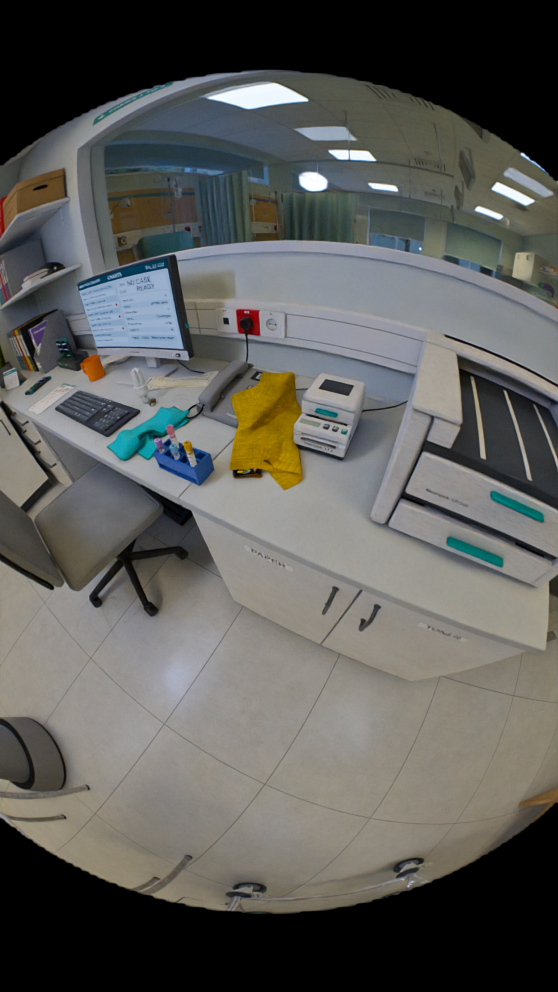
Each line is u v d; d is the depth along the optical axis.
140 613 1.109
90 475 1.033
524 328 0.419
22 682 0.810
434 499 0.379
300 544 0.482
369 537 0.483
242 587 0.861
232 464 0.600
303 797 0.604
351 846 0.399
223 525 0.536
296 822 0.523
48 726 0.697
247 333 0.786
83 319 1.119
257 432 0.682
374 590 0.424
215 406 0.728
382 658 0.743
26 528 0.729
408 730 0.740
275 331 0.752
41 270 0.815
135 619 1.090
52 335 1.128
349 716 0.814
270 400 0.694
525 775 0.374
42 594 1.137
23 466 1.360
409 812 0.477
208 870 0.299
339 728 0.787
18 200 0.330
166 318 0.702
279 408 0.733
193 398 0.814
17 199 0.319
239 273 0.703
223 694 0.894
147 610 1.077
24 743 0.488
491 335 0.489
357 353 0.694
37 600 1.112
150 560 1.285
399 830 0.416
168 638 1.041
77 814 0.393
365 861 0.309
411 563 0.443
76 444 0.716
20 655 0.901
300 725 0.807
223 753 0.736
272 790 0.631
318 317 0.670
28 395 1.038
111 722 0.778
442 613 0.379
